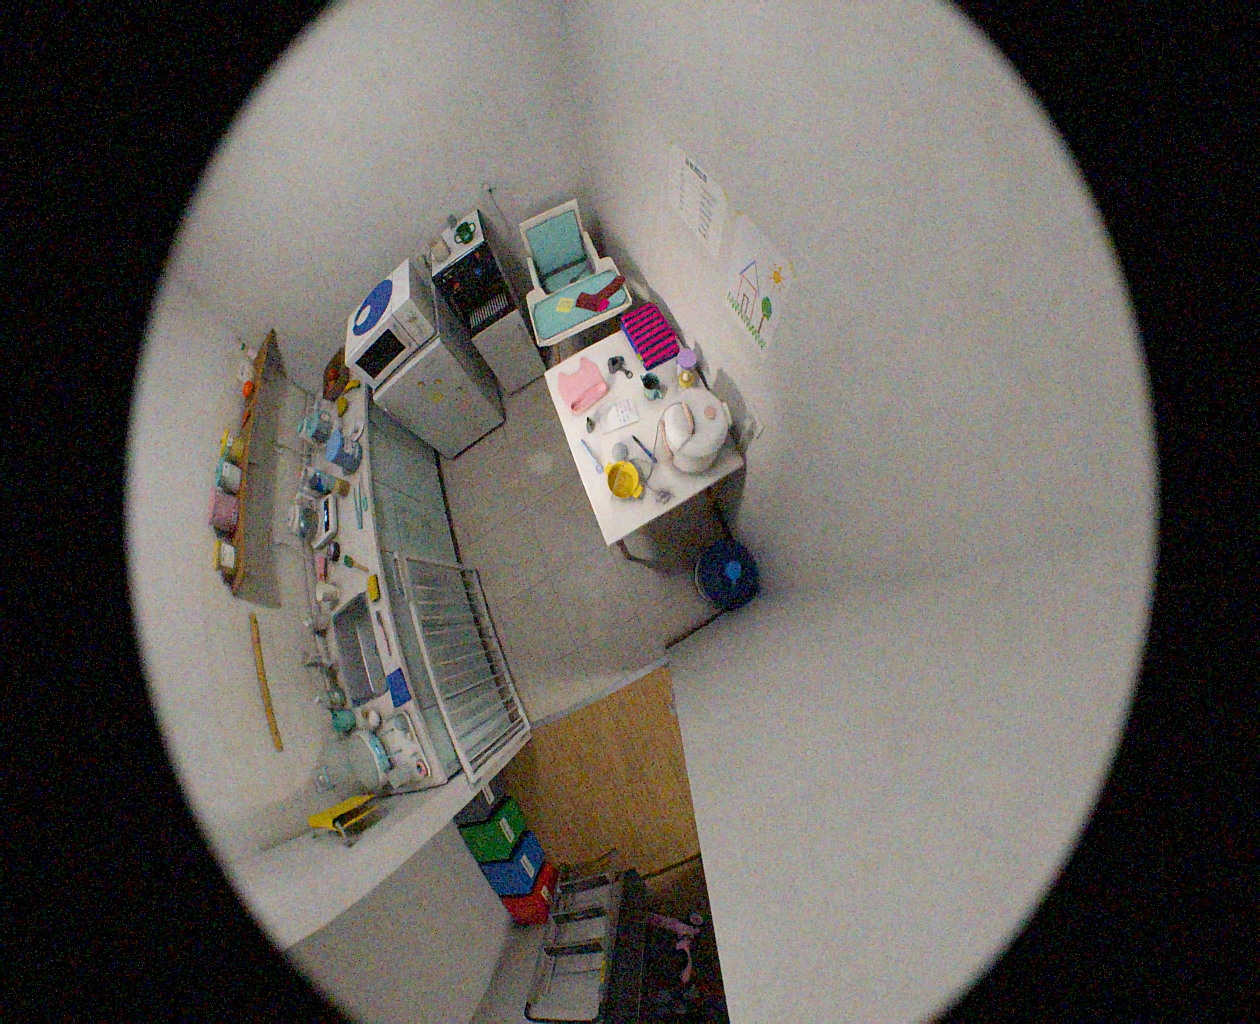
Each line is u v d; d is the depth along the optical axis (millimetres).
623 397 1270
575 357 1327
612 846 1524
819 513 847
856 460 615
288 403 1063
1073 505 125
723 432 1023
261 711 466
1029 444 195
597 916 1043
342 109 345
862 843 159
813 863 175
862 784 222
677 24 329
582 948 823
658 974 1202
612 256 1762
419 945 485
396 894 608
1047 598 145
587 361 1316
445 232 1192
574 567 1886
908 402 416
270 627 679
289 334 908
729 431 1275
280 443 955
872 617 539
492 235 1418
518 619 1839
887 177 250
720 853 255
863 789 215
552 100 924
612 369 1291
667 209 904
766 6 172
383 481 1302
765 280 658
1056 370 119
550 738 1690
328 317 1068
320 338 1108
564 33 629
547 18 531
